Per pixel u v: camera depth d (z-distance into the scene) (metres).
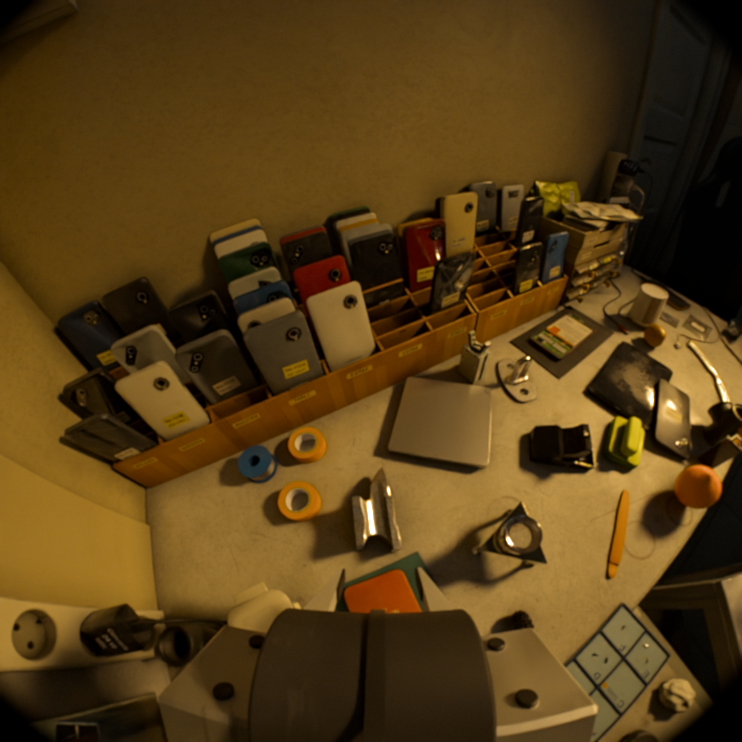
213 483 0.392
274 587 0.283
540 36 0.293
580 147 0.496
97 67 0.162
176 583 0.285
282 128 0.300
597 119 0.454
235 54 0.217
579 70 0.355
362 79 0.289
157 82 0.203
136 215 0.290
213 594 0.277
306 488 0.357
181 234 0.335
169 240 0.332
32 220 0.222
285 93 0.271
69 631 0.122
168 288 0.373
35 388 0.246
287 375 0.379
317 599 0.135
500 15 0.258
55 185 0.216
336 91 0.290
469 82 0.332
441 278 0.394
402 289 0.462
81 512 0.235
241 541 0.327
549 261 0.480
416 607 0.246
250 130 0.287
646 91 0.416
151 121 0.229
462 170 0.443
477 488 0.344
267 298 0.355
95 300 0.319
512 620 0.217
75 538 0.208
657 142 0.668
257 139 0.298
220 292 0.417
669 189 0.893
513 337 0.532
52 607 0.122
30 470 0.200
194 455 0.386
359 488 0.368
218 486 0.388
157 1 0.143
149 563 0.296
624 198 0.529
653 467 0.303
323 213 0.406
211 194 0.320
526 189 0.526
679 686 0.114
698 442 0.304
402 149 0.381
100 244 0.288
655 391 0.378
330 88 0.285
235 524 0.344
